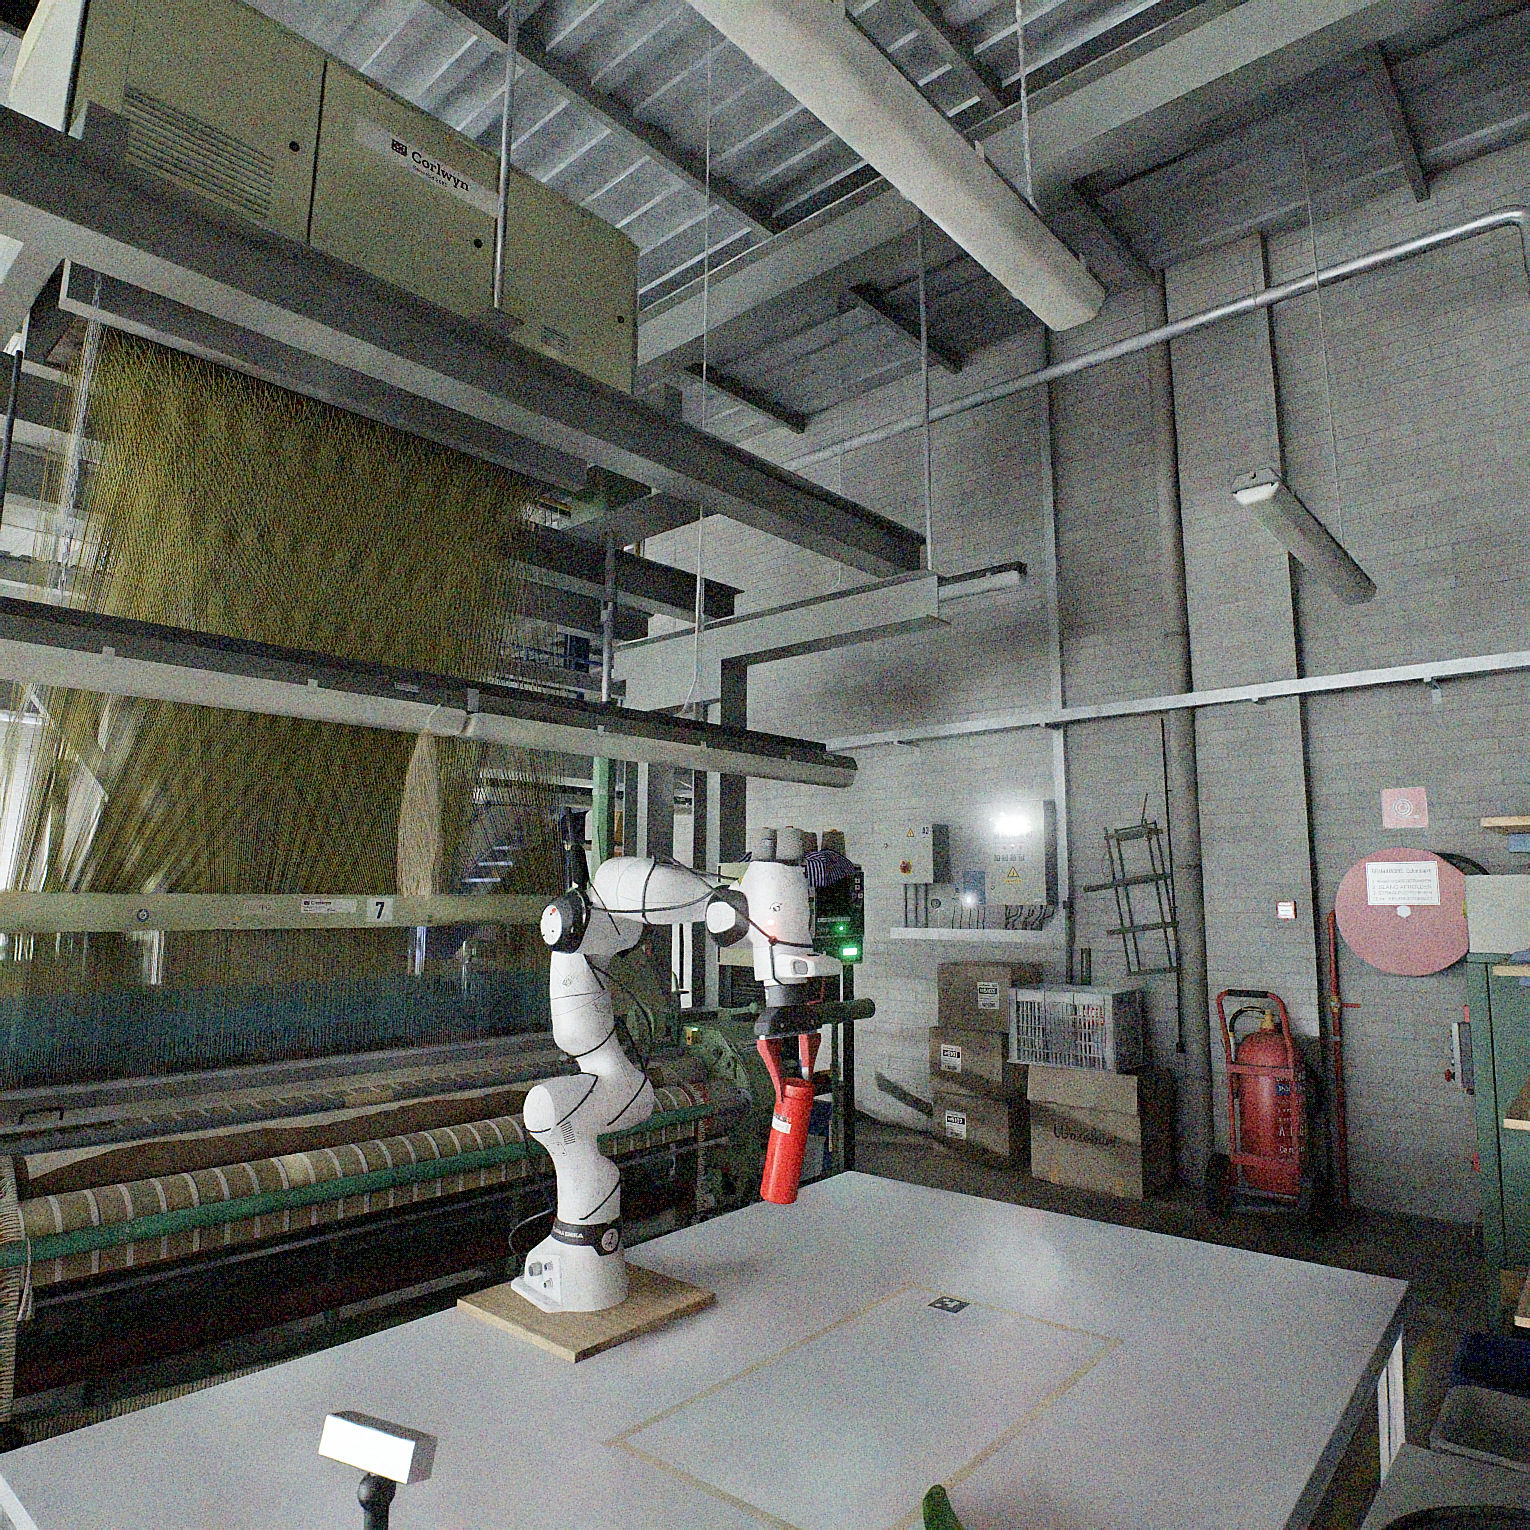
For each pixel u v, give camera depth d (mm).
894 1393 1457
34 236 2144
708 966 5198
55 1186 2049
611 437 3325
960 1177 5435
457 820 3543
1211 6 3926
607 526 4465
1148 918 5667
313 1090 2794
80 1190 2057
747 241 5632
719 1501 1188
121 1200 2050
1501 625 4679
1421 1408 2876
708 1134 3341
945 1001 5973
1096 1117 5187
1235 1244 4327
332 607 3067
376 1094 2739
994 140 4648
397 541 3234
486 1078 3001
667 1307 1726
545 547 4562
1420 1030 4735
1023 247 1980
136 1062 2607
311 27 4195
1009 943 6221
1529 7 3983
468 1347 1600
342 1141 2518
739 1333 1664
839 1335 1656
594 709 3315
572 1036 1800
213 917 2735
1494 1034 3124
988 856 6156
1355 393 5204
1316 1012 4940
